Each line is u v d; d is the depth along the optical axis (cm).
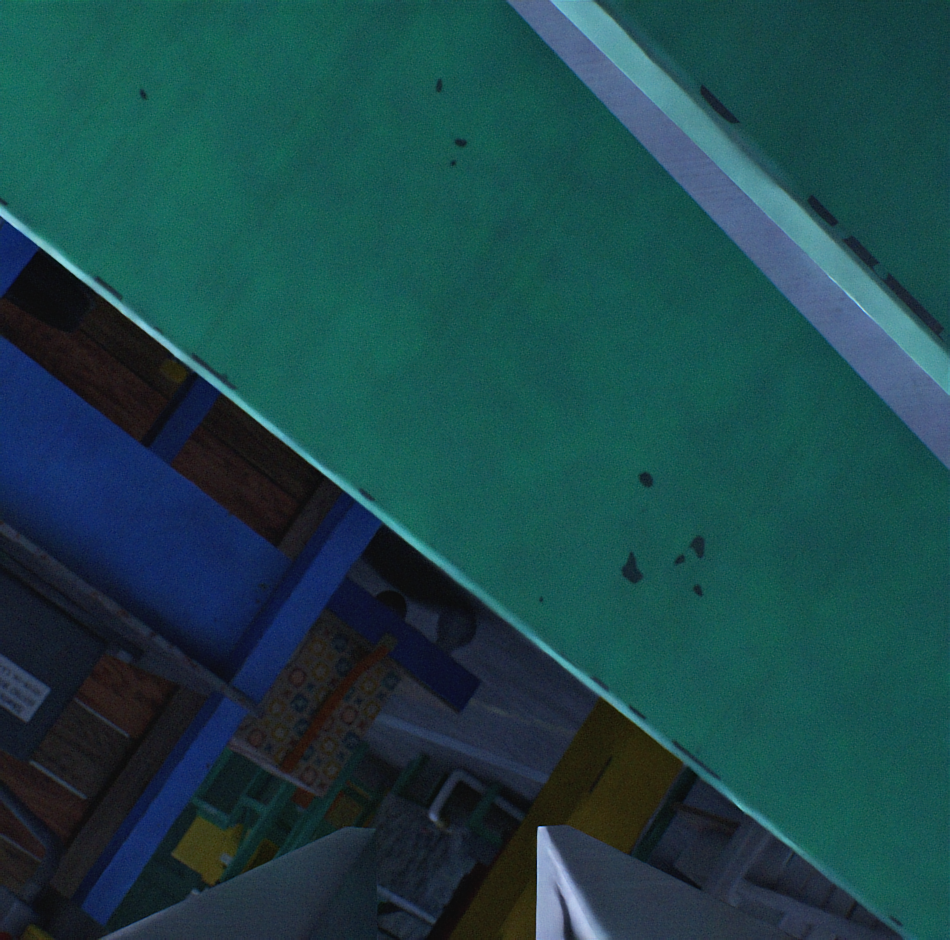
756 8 28.1
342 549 251.0
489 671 654.9
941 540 67.8
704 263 62.9
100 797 411.8
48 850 242.4
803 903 363.5
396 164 57.8
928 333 30.0
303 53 56.3
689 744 63.4
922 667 67.7
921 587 67.5
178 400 332.6
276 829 1328.5
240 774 1376.6
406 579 600.5
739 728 64.3
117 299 54.2
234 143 55.5
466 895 475.4
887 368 65.7
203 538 247.8
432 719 832.6
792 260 63.6
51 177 53.2
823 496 65.4
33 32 52.8
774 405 64.4
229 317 55.7
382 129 57.6
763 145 28.3
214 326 55.5
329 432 57.2
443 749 896.7
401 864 898.6
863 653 66.5
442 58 58.3
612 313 61.4
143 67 54.2
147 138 54.3
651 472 62.3
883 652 66.9
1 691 252.1
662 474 62.5
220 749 243.6
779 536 64.7
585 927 8.4
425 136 58.2
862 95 29.0
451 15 58.4
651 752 465.8
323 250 56.9
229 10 55.3
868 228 29.2
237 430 422.8
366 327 57.6
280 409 56.5
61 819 409.0
